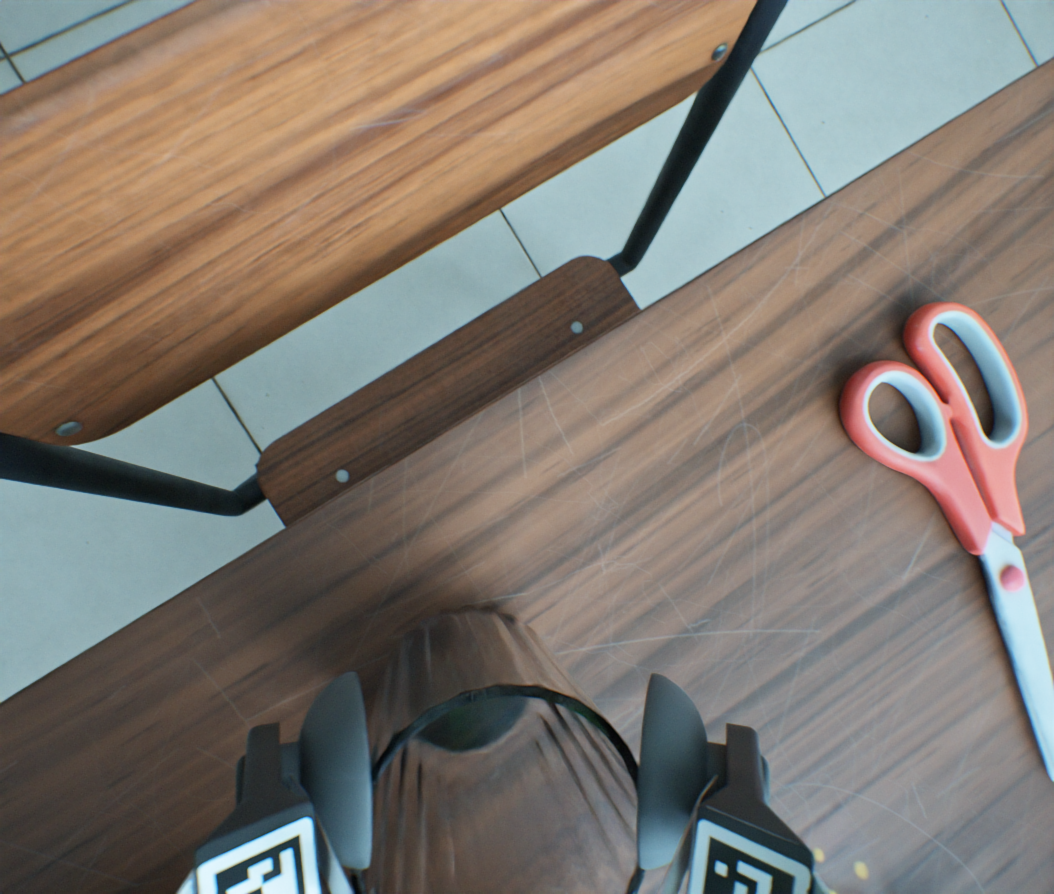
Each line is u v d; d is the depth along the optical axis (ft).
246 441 3.074
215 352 0.950
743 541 0.823
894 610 0.852
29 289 0.635
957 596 0.867
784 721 0.822
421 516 0.761
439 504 0.765
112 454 2.980
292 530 0.738
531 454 0.785
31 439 0.869
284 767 0.426
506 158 0.960
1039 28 3.867
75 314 0.704
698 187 3.487
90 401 0.868
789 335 0.844
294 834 0.347
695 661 0.807
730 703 0.812
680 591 0.807
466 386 1.752
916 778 0.847
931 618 0.860
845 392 0.832
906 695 0.850
